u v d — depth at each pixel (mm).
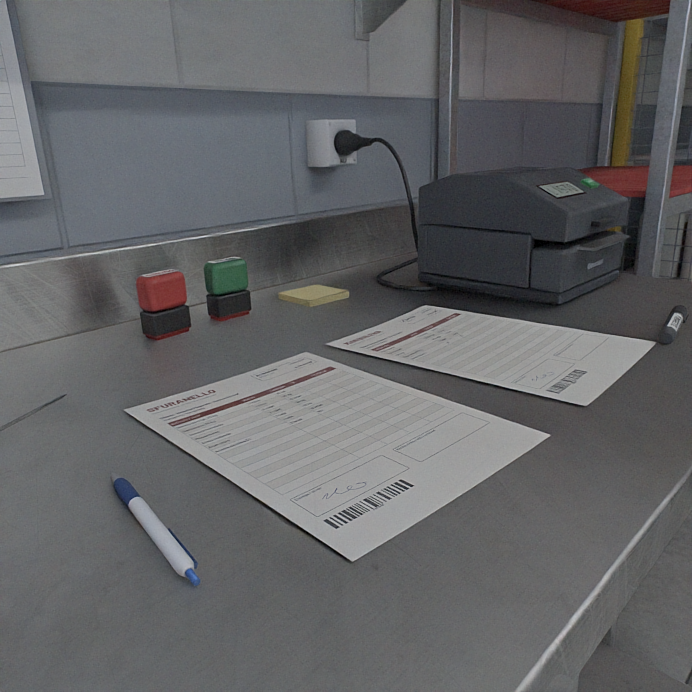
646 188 1048
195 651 287
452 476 425
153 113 846
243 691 265
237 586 327
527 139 1598
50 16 733
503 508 387
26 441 501
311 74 1035
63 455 475
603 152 1881
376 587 323
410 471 433
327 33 1044
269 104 984
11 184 711
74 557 356
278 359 668
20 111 704
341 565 340
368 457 454
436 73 1276
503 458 445
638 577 366
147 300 731
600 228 862
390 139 1211
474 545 353
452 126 1276
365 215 1143
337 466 442
